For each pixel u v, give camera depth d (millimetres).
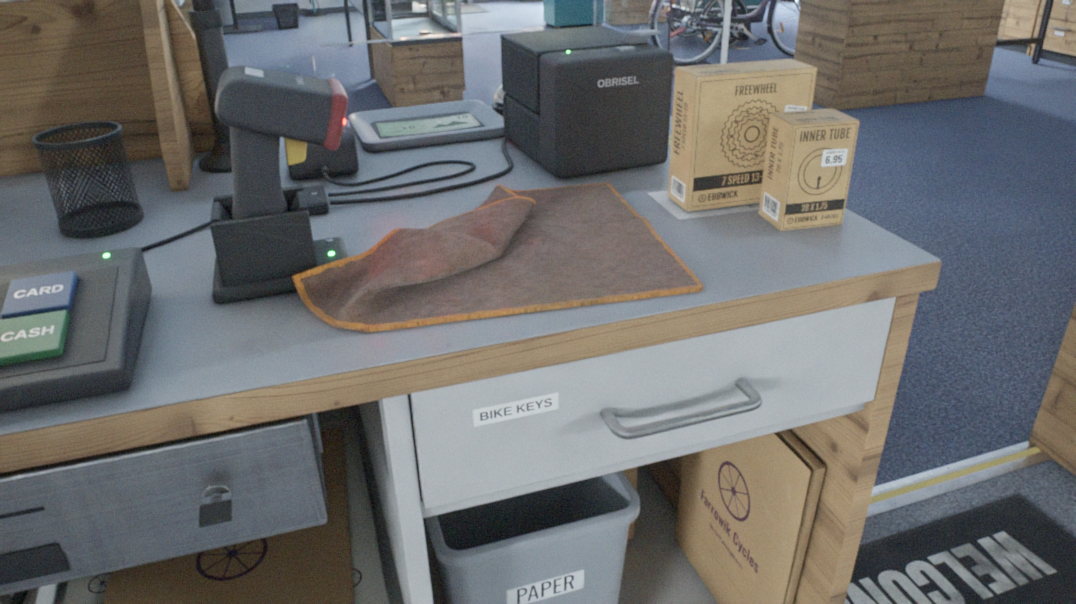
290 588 821
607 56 846
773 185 755
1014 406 2220
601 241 728
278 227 629
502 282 656
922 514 1847
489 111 1116
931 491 1912
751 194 807
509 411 615
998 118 4970
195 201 857
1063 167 4095
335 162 902
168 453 534
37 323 538
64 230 771
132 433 515
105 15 915
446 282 658
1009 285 2892
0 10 877
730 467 1003
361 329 591
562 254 704
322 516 599
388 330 597
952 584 1650
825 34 5125
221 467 552
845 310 686
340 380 549
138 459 529
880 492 1912
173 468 540
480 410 606
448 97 5410
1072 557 1702
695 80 733
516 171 924
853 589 1648
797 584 918
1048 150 4362
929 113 5089
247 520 579
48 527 529
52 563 540
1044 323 2636
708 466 1062
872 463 796
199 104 992
